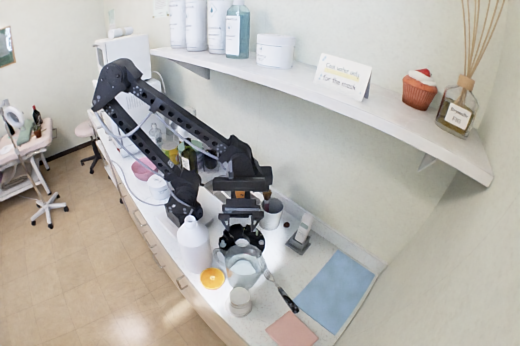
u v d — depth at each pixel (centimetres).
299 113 64.4
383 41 38.6
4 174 153.5
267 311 49.7
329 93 34.3
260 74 42.2
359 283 53.8
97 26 207.3
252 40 67.5
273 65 46.6
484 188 17.4
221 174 100.4
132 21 140.8
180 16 68.1
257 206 59.5
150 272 130.5
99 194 189.7
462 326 7.6
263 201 74.7
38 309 84.7
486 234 12.4
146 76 102.4
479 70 23.9
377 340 21.7
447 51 28.3
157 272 131.3
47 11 157.1
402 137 25.4
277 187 83.4
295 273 59.8
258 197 88.5
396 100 35.0
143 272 129.8
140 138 57.3
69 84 213.8
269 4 57.1
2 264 100.7
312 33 51.4
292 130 68.8
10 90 161.6
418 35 32.0
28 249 122.1
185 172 66.7
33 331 69.8
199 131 59.1
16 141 142.5
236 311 46.4
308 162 68.0
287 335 42.2
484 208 15.4
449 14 24.7
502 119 16.6
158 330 96.5
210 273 57.1
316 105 59.0
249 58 57.1
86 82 228.4
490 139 19.9
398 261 44.8
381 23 37.2
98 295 108.4
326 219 69.4
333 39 47.8
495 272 7.8
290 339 41.1
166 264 97.9
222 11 55.2
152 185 81.9
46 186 174.1
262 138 80.6
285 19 55.5
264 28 62.1
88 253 134.6
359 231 59.9
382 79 42.3
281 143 74.3
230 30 51.4
